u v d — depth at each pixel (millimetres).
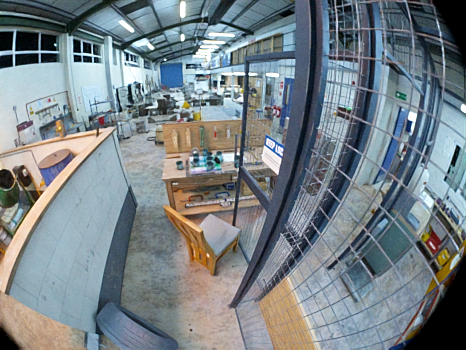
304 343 224
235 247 1758
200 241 1039
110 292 1046
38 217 538
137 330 578
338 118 3075
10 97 1545
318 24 198
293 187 377
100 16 3889
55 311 340
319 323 834
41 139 2883
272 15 6029
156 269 1582
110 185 1660
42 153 1685
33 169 1746
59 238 688
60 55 3212
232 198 2392
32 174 1778
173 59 24239
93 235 1121
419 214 764
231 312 1153
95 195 1302
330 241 1759
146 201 2631
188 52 24080
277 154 962
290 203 393
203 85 15051
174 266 1641
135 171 3457
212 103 10044
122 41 7689
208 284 1453
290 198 391
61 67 3363
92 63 5475
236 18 7633
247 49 7512
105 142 1622
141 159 3949
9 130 1667
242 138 1419
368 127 353
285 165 385
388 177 2811
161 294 1310
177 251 1832
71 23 2911
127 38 7935
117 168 1915
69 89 3963
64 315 386
